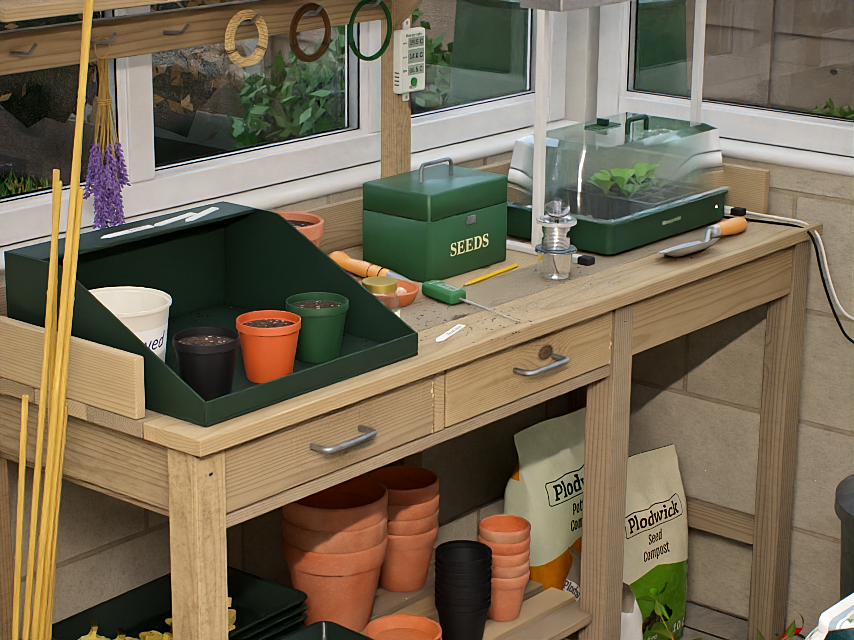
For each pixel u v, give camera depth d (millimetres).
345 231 3513
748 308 3642
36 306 2777
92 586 3263
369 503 3410
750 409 3981
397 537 3486
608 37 4067
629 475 3847
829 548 3930
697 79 3796
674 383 4086
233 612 3226
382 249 3348
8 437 2861
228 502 2652
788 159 3794
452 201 3305
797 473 3941
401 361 2890
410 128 3535
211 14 3128
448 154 3768
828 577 3946
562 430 3947
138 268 2999
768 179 3802
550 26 4033
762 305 3912
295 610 3189
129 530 3305
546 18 3384
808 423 3901
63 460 2603
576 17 4096
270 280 3080
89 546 3241
